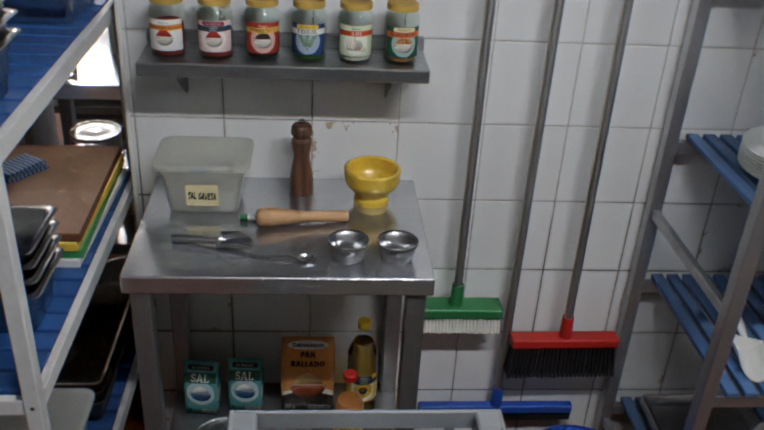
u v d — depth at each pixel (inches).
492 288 87.33
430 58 74.72
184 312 83.04
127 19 71.40
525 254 85.51
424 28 73.35
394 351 87.02
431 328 85.04
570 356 87.62
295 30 68.36
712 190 83.15
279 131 77.27
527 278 86.98
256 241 68.21
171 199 72.57
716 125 79.68
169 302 85.74
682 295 83.07
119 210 77.33
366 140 78.24
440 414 41.21
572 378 93.99
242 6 71.45
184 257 65.53
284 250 67.20
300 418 40.79
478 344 90.82
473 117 75.02
